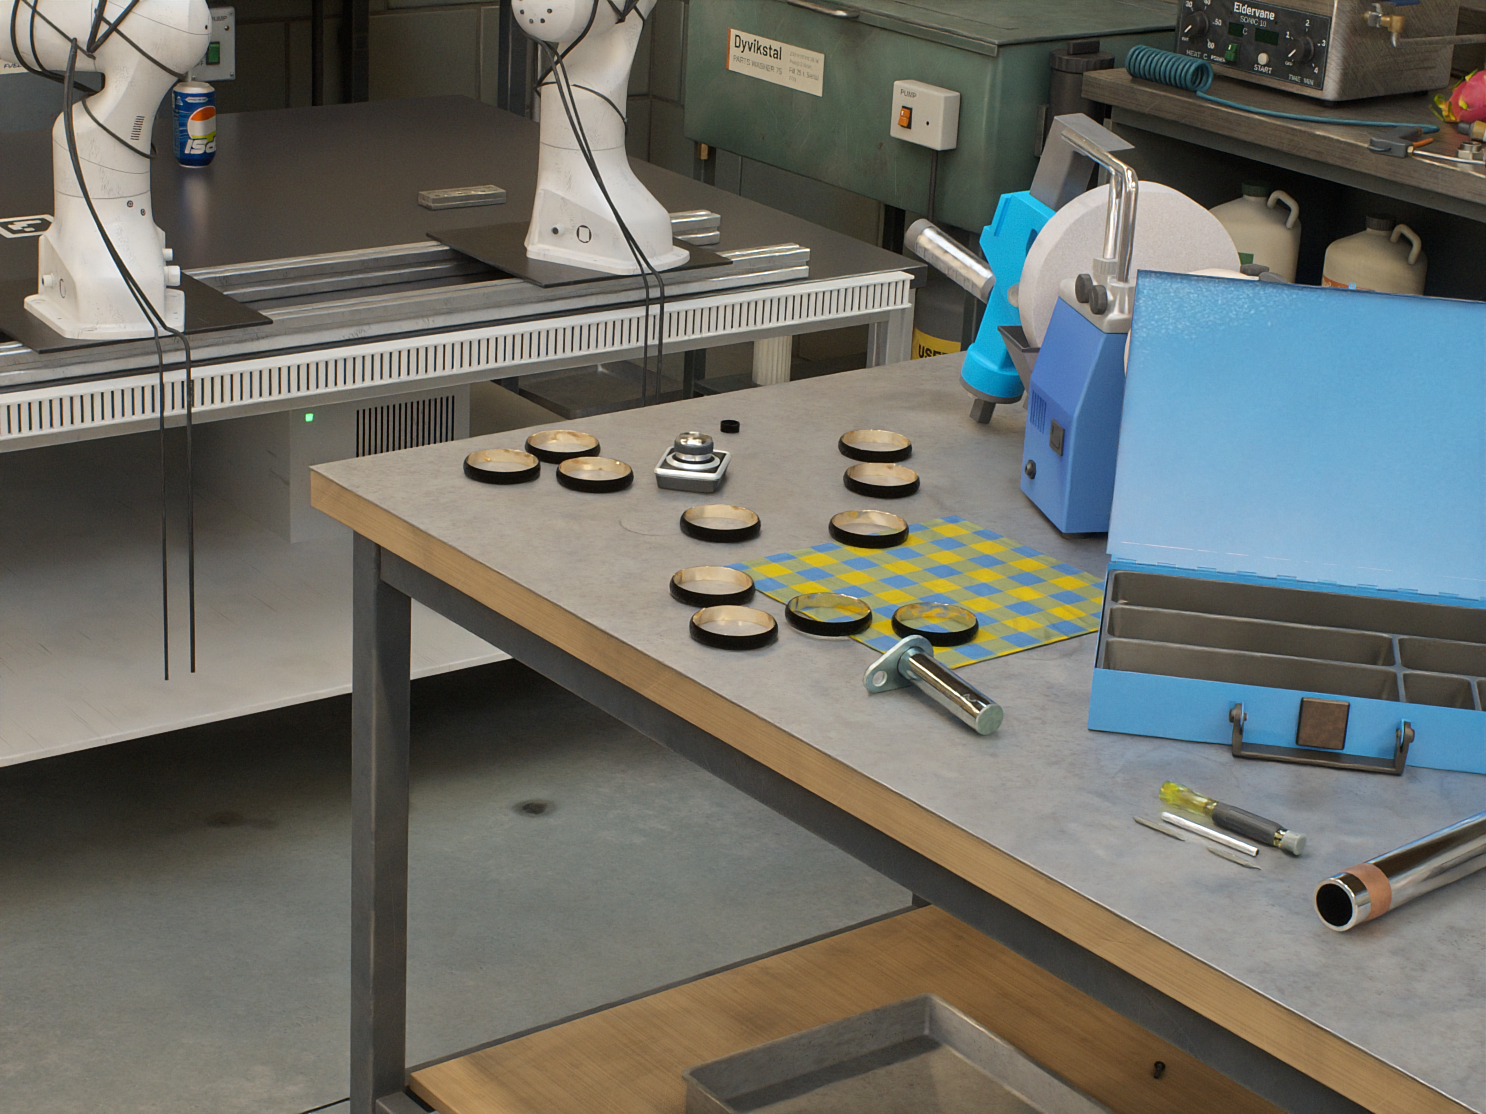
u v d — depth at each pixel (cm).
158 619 392.8
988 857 196.3
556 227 376.2
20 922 359.4
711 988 299.4
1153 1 491.4
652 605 233.8
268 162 441.9
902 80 467.3
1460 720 209.6
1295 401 232.4
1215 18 438.3
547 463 266.1
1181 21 443.9
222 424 434.8
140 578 406.8
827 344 603.1
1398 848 190.4
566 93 372.8
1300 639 224.6
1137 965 186.4
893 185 473.5
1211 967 181.1
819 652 226.2
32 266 378.5
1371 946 184.3
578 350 369.6
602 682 234.7
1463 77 417.4
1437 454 230.9
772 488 262.8
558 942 361.9
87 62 332.9
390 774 268.1
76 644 383.0
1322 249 486.9
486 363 362.2
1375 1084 171.8
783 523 254.0
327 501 260.5
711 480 259.7
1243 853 196.2
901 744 210.3
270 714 423.2
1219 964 181.0
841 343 599.4
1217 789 205.8
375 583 260.5
